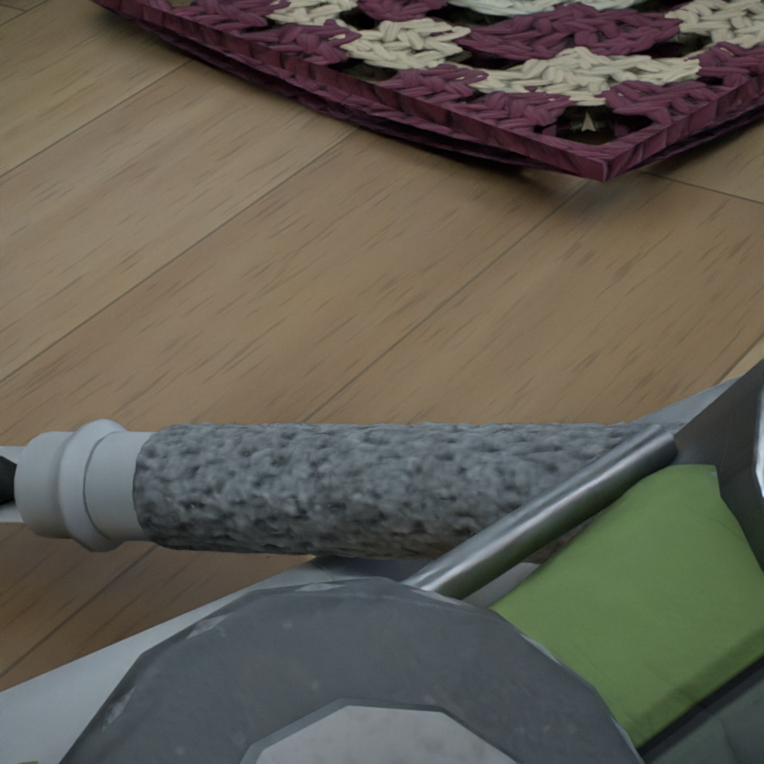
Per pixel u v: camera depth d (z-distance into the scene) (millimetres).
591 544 83
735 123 315
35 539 245
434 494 197
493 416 259
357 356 273
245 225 304
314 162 319
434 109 312
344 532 204
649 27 341
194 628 68
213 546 215
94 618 232
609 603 79
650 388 262
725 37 335
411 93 325
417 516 198
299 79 335
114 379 272
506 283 285
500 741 69
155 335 281
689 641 78
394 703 68
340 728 67
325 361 272
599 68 328
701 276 283
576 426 195
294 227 303
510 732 69
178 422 263
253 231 303
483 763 68
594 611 79
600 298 280
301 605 69
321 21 352
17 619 233
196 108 338
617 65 329
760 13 342
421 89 326
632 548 81
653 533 82
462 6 354
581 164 294
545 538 85
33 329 284
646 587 79
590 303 280
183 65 352
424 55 338
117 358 277
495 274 288
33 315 288
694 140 309
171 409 266
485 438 197
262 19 353
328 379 269
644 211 299
